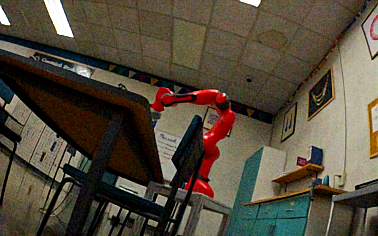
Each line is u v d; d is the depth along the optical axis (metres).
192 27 3.363
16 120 3.660
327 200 1.435
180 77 4.682
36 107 1.221
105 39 4.223
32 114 4.165
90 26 3.956
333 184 1.883
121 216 2.968
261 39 3.129
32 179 2.575
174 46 3.890
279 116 4.470
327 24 2.430
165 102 1.588
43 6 3.625
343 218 1.371
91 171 0.610
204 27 3.292
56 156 3.761
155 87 4.788
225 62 3.853
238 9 2.790
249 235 2.308
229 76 4.161
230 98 4.799
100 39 4.265
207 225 3.691
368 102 1.679
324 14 2.322
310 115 2.971
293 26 2.705
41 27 4.349
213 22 3.142
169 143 4.279
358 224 1.263
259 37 3.109
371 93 1.653
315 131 2.699
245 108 4.802
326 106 2.577
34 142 3.906
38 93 0.955
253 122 4.678
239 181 4.108
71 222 0.531
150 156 1.231
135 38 3.969
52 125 1.469
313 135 2.723
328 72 2.705
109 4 3.307
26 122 4.061
